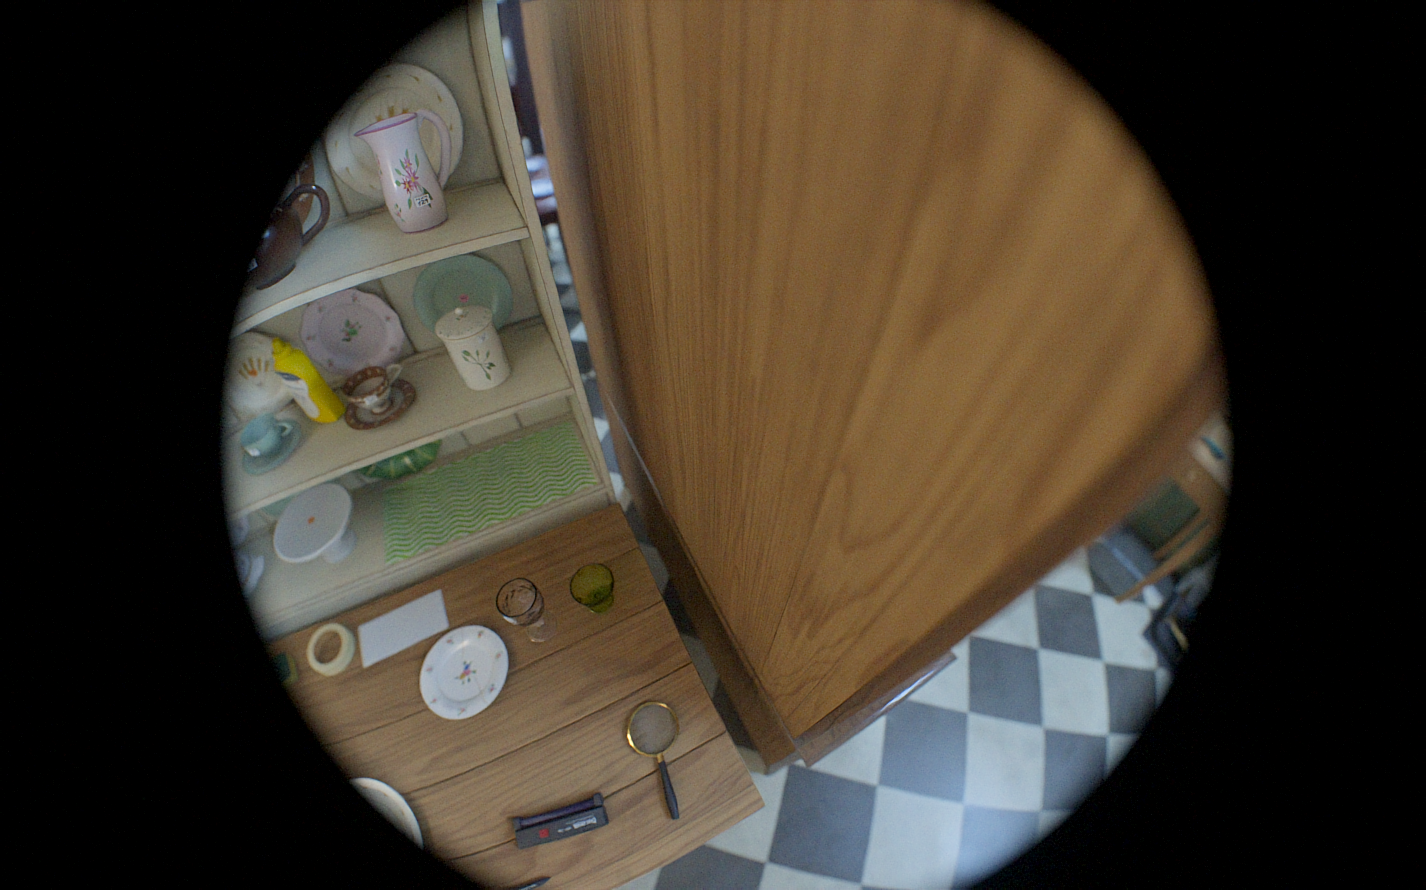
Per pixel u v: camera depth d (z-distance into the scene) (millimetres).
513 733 764
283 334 745
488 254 872
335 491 923
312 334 765
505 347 943
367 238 616
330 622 867
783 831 1238
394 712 764
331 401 765
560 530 1054
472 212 665
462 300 897
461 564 1045
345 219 662
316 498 907
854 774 1346
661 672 853
